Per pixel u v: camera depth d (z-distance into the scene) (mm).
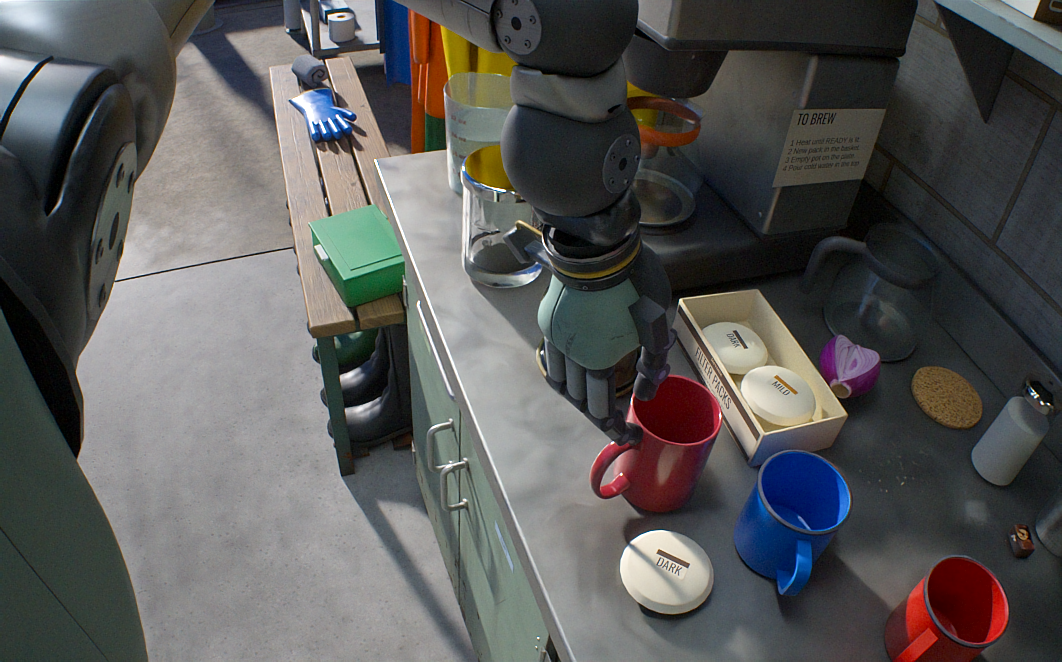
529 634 852
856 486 688
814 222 873
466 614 1314
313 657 1370
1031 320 758
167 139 2857
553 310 463
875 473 701
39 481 144
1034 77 679
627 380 763
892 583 606
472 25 345
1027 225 739
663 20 633
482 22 338
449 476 1179
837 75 724
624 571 593
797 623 576
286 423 1810
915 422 757
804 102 738
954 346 861
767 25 653
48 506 147
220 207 2493
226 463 1701
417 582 1523
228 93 3199
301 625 1420
